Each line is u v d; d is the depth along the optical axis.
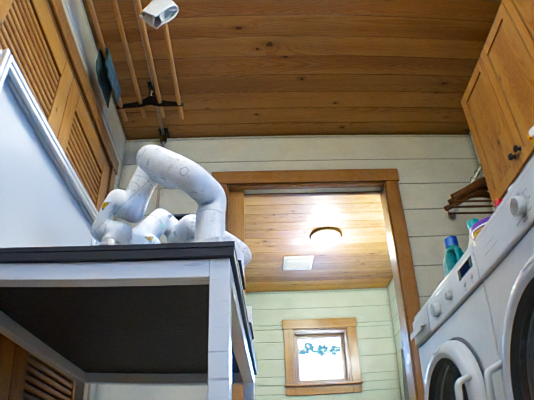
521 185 1.133
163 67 2.773
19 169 1.567
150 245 1.044
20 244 1.554
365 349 5.244
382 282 5.474
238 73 2.832
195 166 1.337
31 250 1.048
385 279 5.405
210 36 2.597
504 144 2.192
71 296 1.211
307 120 3.189
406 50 2.691
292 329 5.374
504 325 1.146
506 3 2.036
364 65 2.791
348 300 5.536
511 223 1.189
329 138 3.295
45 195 1.766
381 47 2.675
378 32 2.585
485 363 1.344
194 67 2.783
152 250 1.039
